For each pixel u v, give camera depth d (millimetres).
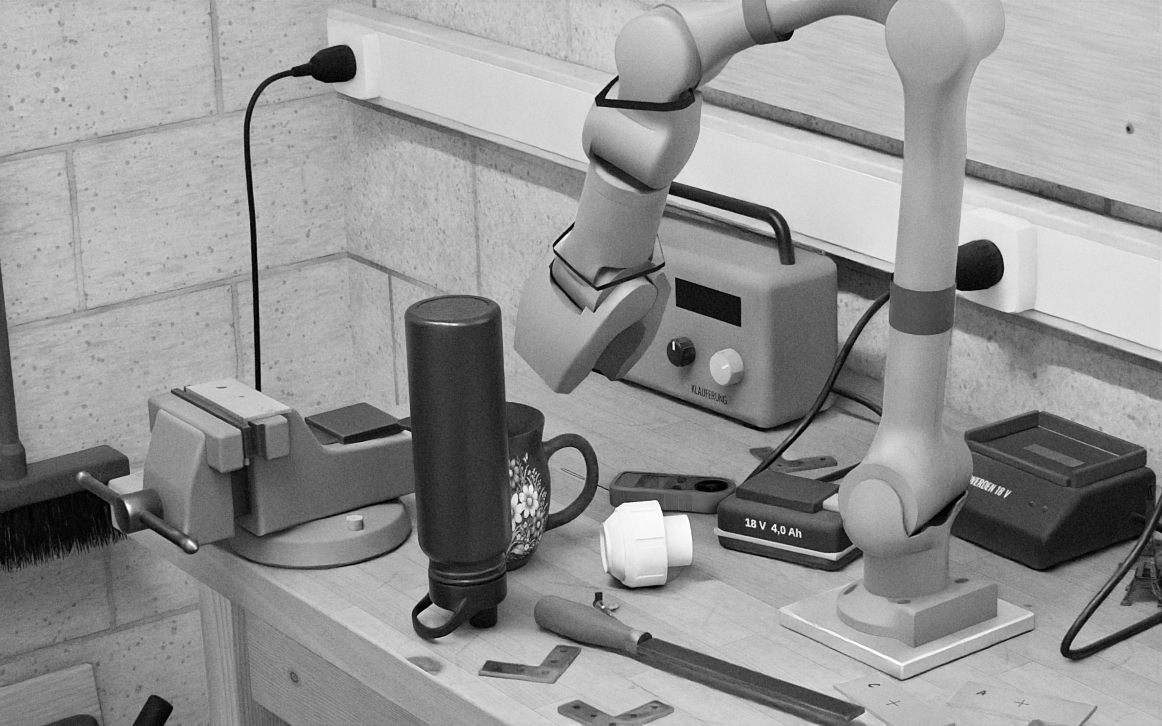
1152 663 2156
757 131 2798
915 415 2153
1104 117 2415
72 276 3384
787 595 2302
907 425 2157
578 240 2281
